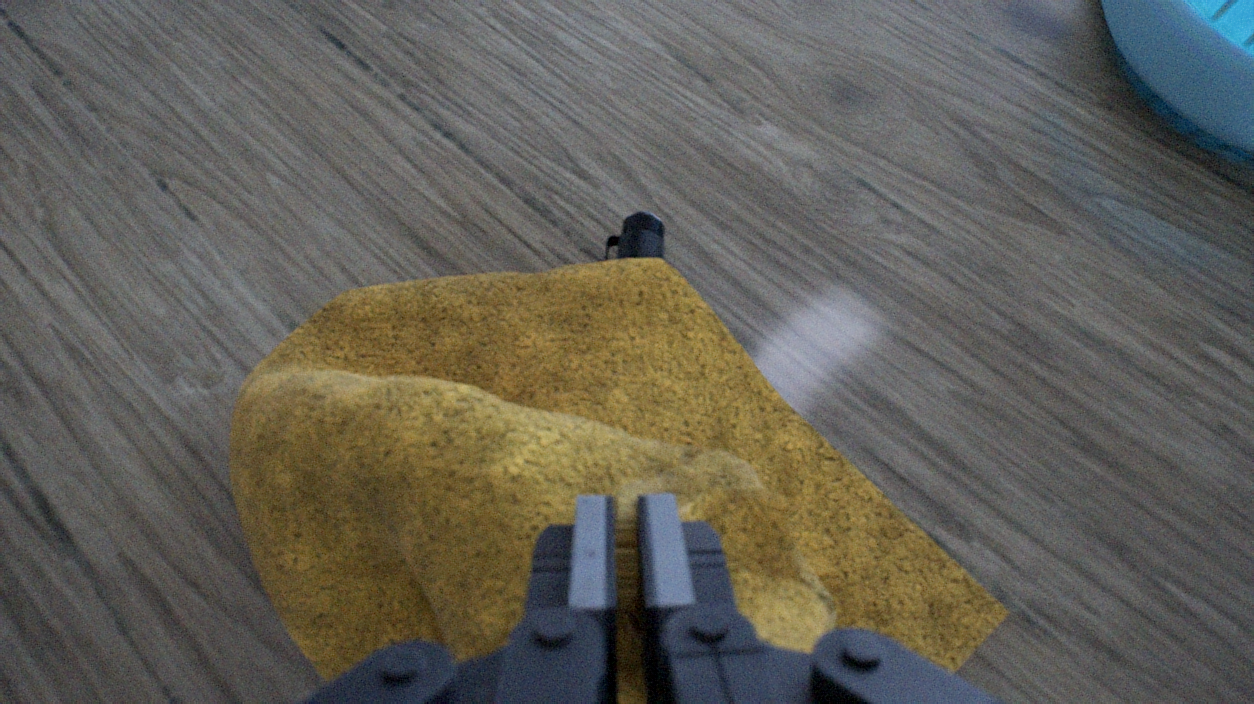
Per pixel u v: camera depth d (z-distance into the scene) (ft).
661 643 0.368
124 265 0.795
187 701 0.610
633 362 0.666
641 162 0.834
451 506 0.525
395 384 0.565
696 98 0.872
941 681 0.318
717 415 0.667
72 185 0.844
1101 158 0.817
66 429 0.716
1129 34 0.823
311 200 0.825
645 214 0.752
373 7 0.954
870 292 0.754
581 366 0.668
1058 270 0.758
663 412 0.654
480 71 0.900
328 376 0.595
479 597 0.515
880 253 0.773
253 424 0.612
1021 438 0.684
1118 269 0.757
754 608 0.507
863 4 0.929
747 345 0.733
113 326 0.764
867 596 0.616
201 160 0.854
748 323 0.743
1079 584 0.628
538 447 0.542
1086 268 0.758
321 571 0.597
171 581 0.652
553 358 0.677
